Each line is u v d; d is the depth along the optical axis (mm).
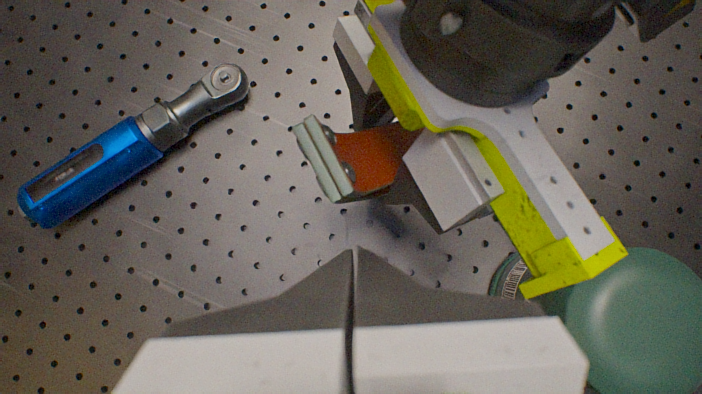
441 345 70
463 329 73
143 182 374
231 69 352
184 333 82
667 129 374
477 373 65
